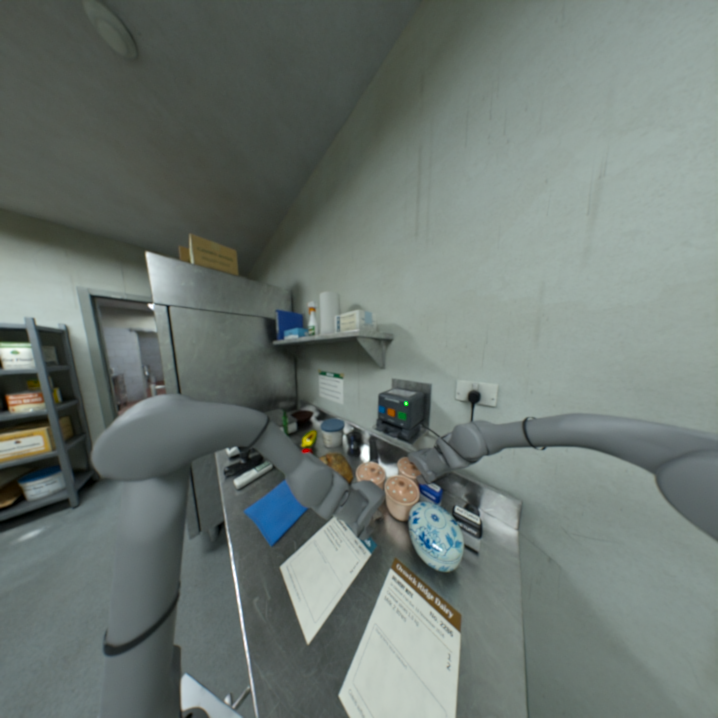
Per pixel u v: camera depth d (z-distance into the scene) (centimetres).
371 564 39.2
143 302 188.4
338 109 78.8
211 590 92.4
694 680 31.2
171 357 92.9
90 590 92.3
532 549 46.6
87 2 52.7
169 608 16.0
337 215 93.6
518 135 41.5
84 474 160.7
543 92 38.0
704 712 30.8
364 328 66.8
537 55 38.1
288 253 143.8
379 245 75.0
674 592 32.0
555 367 40.7
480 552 41.3
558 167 37.5
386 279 74.0
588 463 38.3
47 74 67.5
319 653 27.5
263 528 47.0
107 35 57.1
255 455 75.9
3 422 137.3
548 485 43.3
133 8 54.6
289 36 60.0
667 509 31.8
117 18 55.7
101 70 66.8
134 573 14.0
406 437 56.3
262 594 34.3
